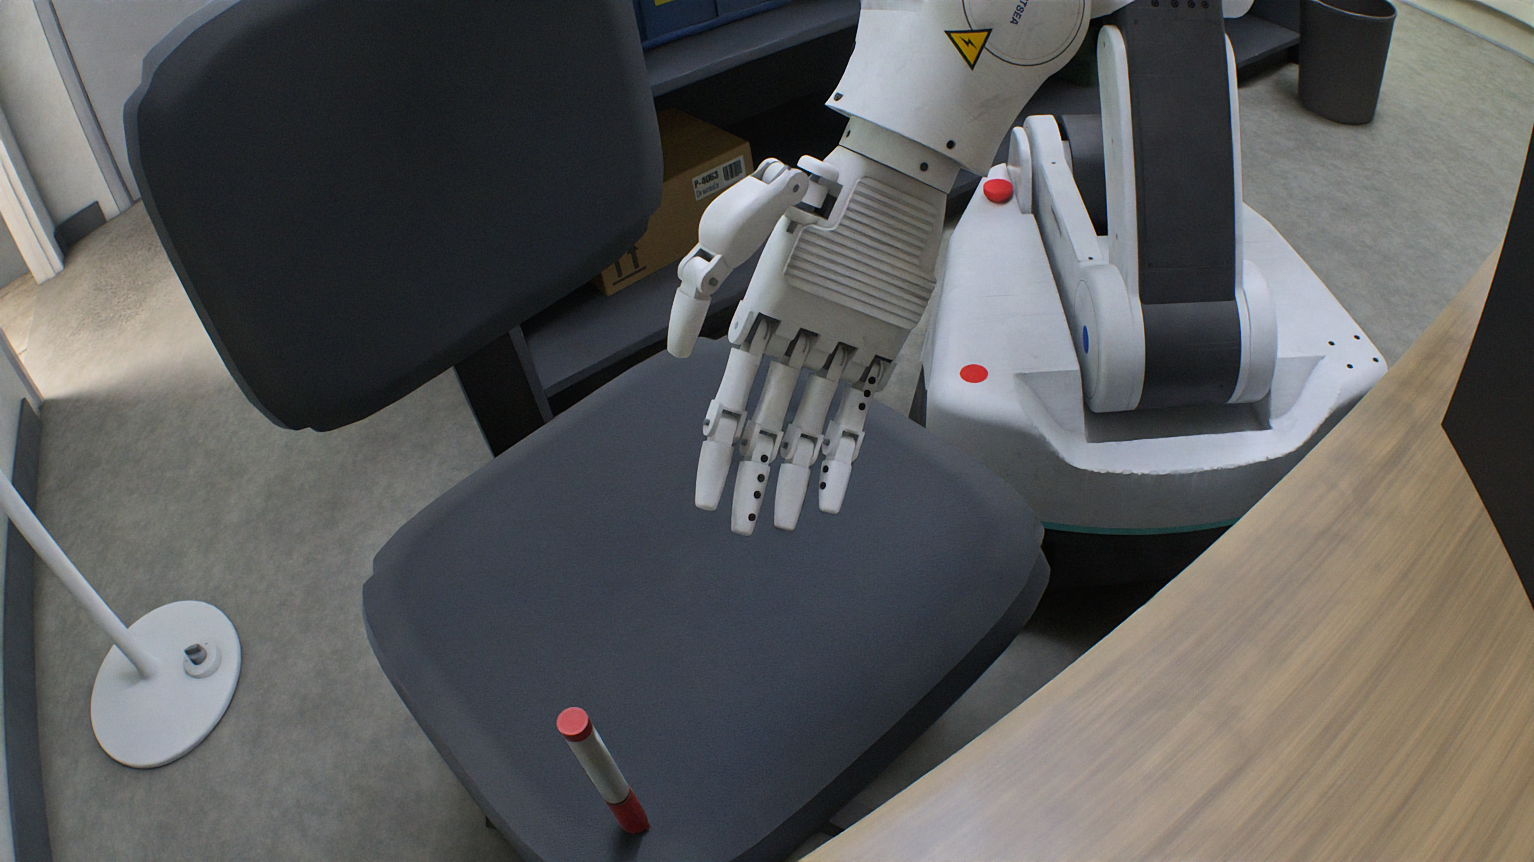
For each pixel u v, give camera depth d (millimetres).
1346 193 1820
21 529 1016
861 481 765
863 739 603
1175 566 1123
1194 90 838
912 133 384
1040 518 1017
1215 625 336
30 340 2254
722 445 437
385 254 692
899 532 721
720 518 766
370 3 586
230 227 589
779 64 2114
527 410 918
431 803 1114
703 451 437
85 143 2587
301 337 666
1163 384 928
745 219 379
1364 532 351
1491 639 297
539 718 642
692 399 863
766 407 445
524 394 908
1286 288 1029
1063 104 2015
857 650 650
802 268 417
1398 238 1681
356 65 604
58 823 1094
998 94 377
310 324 667
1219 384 922
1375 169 1883
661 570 737
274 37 548
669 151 1721
